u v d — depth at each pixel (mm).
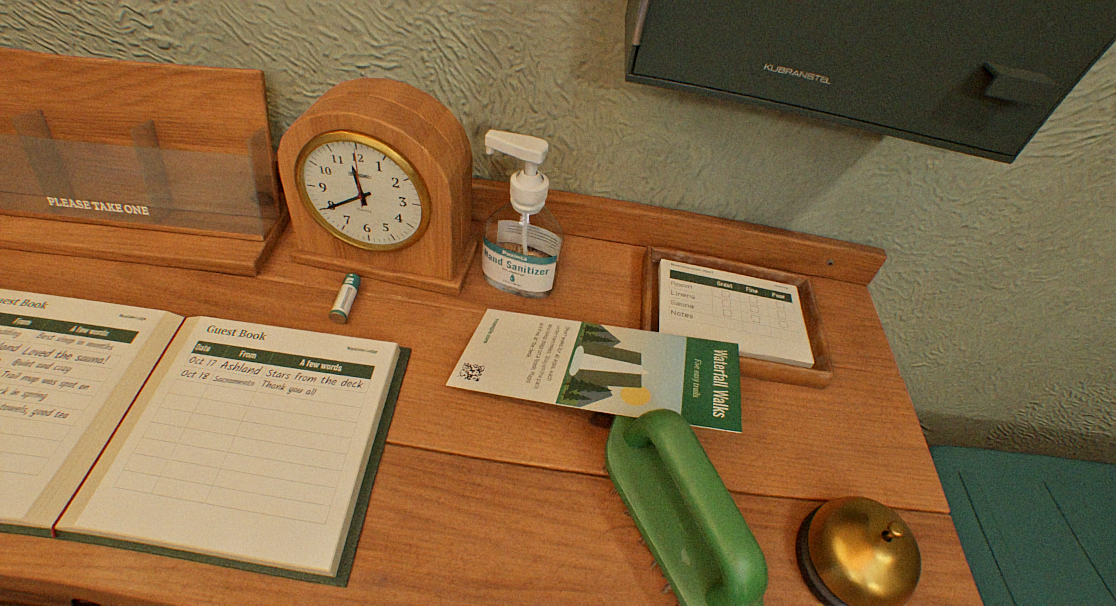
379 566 339
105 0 450
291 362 420
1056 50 293
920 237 551
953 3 283
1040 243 537
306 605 317
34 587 352
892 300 619
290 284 491
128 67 437
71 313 423
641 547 368
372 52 472
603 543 367
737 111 479
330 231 470
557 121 507
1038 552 567
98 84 446
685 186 543
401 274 497
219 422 377
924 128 339
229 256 484
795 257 565
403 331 470
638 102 484
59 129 469
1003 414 757
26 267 467
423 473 387
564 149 529
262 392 399
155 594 308
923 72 313
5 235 470
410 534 356
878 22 296
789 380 473
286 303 475
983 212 519
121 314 429
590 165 539
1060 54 295
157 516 327
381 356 434
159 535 319
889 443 446
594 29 441
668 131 502
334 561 328
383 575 336
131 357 403
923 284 597
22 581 317
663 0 305
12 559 310
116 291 461
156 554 323
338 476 364
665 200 558
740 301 517
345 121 395
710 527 299
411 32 457
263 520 336
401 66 480
